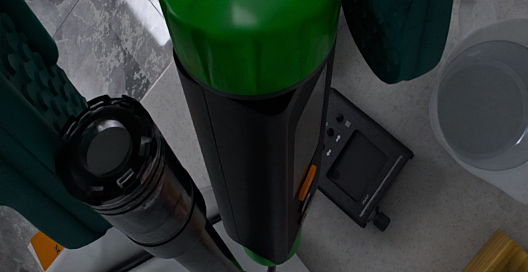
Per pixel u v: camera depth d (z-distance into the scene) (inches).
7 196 2.53
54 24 64.09
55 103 2.97
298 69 3.47
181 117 19.89
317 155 6.03
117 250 9.36
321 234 18.22
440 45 3.24
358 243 17.81
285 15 3.13
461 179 16.70
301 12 3.15
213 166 4.97
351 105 16.76
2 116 2.18
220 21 3.14
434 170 16.97
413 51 3.19
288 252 6.57
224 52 3.18
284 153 4.13
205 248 4.14
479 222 16.56
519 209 16.18
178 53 3.67
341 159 17.02
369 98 17.59
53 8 64.09
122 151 2.62
